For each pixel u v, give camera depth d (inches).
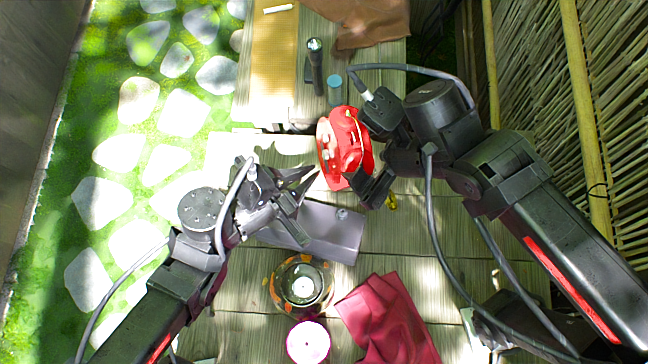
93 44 82.67
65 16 77.54
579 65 37.56
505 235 34.38
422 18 76.16
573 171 40.52
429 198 19.72
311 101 42.59
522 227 17.01
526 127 52.06
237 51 80.61
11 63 65.61
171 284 21.36
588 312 16.46
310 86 43.15
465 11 79.87
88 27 83.50
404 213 35.32
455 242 34.38
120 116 77.20
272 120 42.80
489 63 62.24
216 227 20.64
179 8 84.57
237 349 32.45
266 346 32.43
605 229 32.81
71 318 65.88
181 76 79.42
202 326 33.09
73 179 73.58
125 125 76.60
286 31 45.24
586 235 16.26
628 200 31.66
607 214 33.24
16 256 69.42
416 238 34.61
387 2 45.72
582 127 35.95
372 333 31.55
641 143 30.94
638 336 15.05
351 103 42.35
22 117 68.45
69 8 78.53
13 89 66.28
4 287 68.11
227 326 33.02
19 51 67.08
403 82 42.87
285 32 45.21
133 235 69.93
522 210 16.69
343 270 34.03
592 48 37.65
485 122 67.57
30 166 70.73
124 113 77.37
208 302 22.75
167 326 20.14
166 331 20.08
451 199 35.53
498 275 33.40
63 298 67.11
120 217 71.05
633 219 31.49
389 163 23.07
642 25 31.23
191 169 73.30
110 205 71.76
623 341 15.43
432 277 33.57
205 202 21.71
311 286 33.05
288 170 26.30
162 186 72.52
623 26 33.52
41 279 68.02
